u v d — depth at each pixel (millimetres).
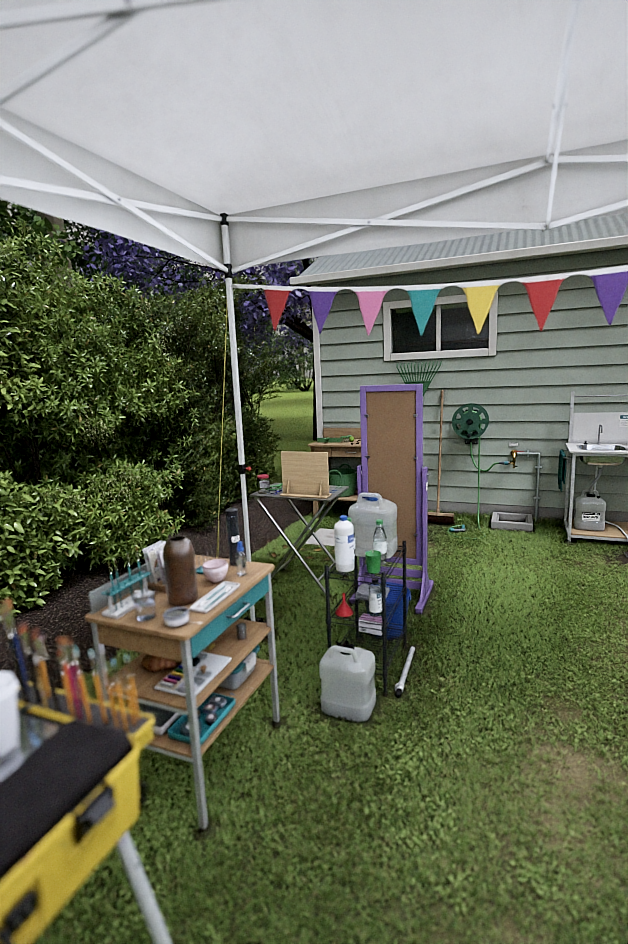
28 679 2579
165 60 1540
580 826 1636
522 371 4592
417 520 3198
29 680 2570
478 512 4824
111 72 1506
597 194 1945
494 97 1755
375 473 3252
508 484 4827
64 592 3637
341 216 2337
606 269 1948
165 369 4308
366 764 1932
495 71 1662
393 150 2032
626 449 3992
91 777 824
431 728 2089
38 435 3363
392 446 3173
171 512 5008
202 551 4376
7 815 746
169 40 1480
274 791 1825
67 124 1634
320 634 2882
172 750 1644
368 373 5139
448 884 1470
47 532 3436
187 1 842
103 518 3669
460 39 1574
